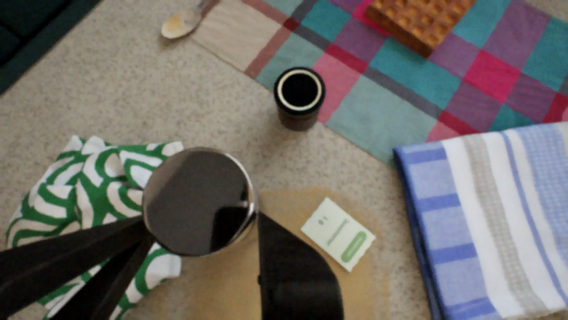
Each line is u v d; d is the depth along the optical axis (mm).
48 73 303
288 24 321
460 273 239
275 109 296
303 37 317
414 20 305
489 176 267
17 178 275
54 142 284
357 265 259
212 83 302
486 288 238
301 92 242
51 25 654
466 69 309
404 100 299
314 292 68
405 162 265
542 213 259
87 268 94
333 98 299
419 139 289
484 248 247
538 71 310
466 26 323
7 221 265
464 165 268
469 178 266
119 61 307
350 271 254
